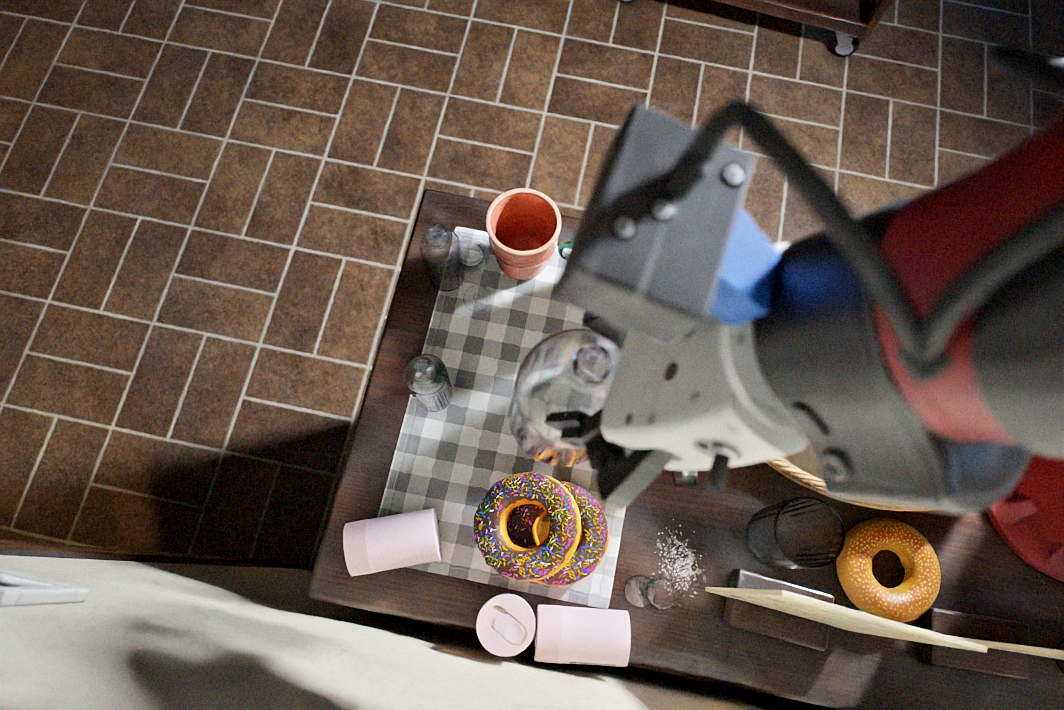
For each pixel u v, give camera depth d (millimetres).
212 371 1674
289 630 568
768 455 290
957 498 221
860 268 177
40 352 1675
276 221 1795
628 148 229
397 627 765
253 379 1672
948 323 170
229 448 1622
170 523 1569
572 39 1989
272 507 1586
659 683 750
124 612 483
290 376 1676
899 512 746
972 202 189
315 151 1858
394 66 1944
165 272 1745
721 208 231
